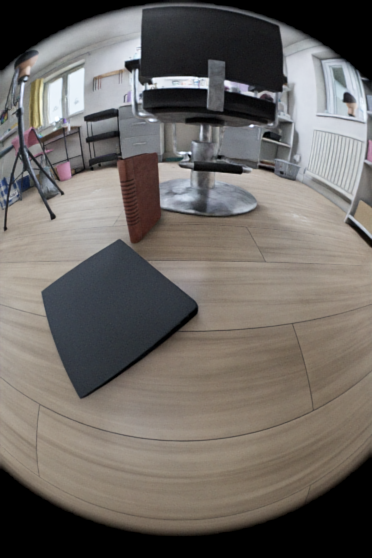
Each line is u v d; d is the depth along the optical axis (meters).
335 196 1.031
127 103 1.114
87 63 0.687
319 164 1.064
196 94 0.337
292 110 1.165
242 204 0.664
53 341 0.251
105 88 1.135
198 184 0.730
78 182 1.268
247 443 0.136
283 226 0.583
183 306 0.291
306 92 0.721
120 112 1.198
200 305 0.327
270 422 0.156
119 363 0.225
